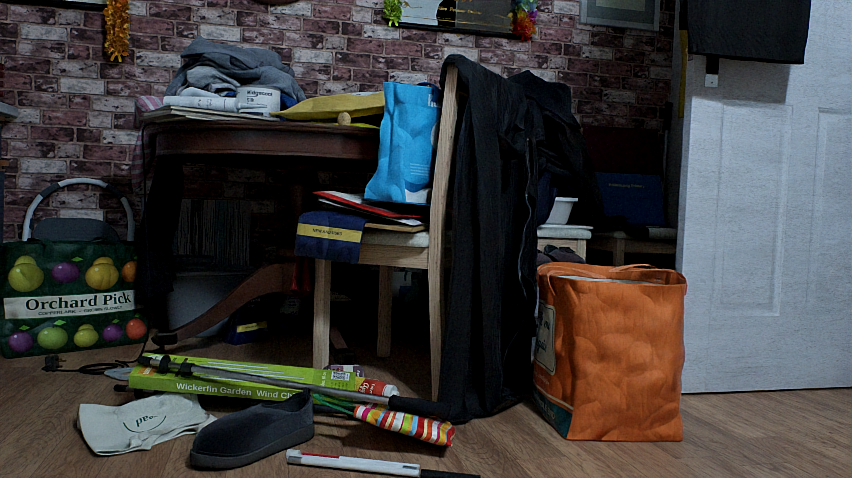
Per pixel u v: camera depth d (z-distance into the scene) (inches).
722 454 57.11
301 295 76.18
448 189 68.17
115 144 105.18
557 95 101.50
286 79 92.10
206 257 101.15
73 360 81.08
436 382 68.30
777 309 77.28
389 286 87.91
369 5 113.30
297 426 55.57
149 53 105.53
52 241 90.72
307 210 90.15
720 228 74.96
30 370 75.95
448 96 66.58
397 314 99.09
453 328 63.62
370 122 95.92
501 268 69.75
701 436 61.50
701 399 73.65
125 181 105.87
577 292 58.35
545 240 100.13
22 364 78.42
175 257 99.98
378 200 68.27
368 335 102.27
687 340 74.46
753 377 76.90
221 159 101.95
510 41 119.70
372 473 50.58
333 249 68.44
